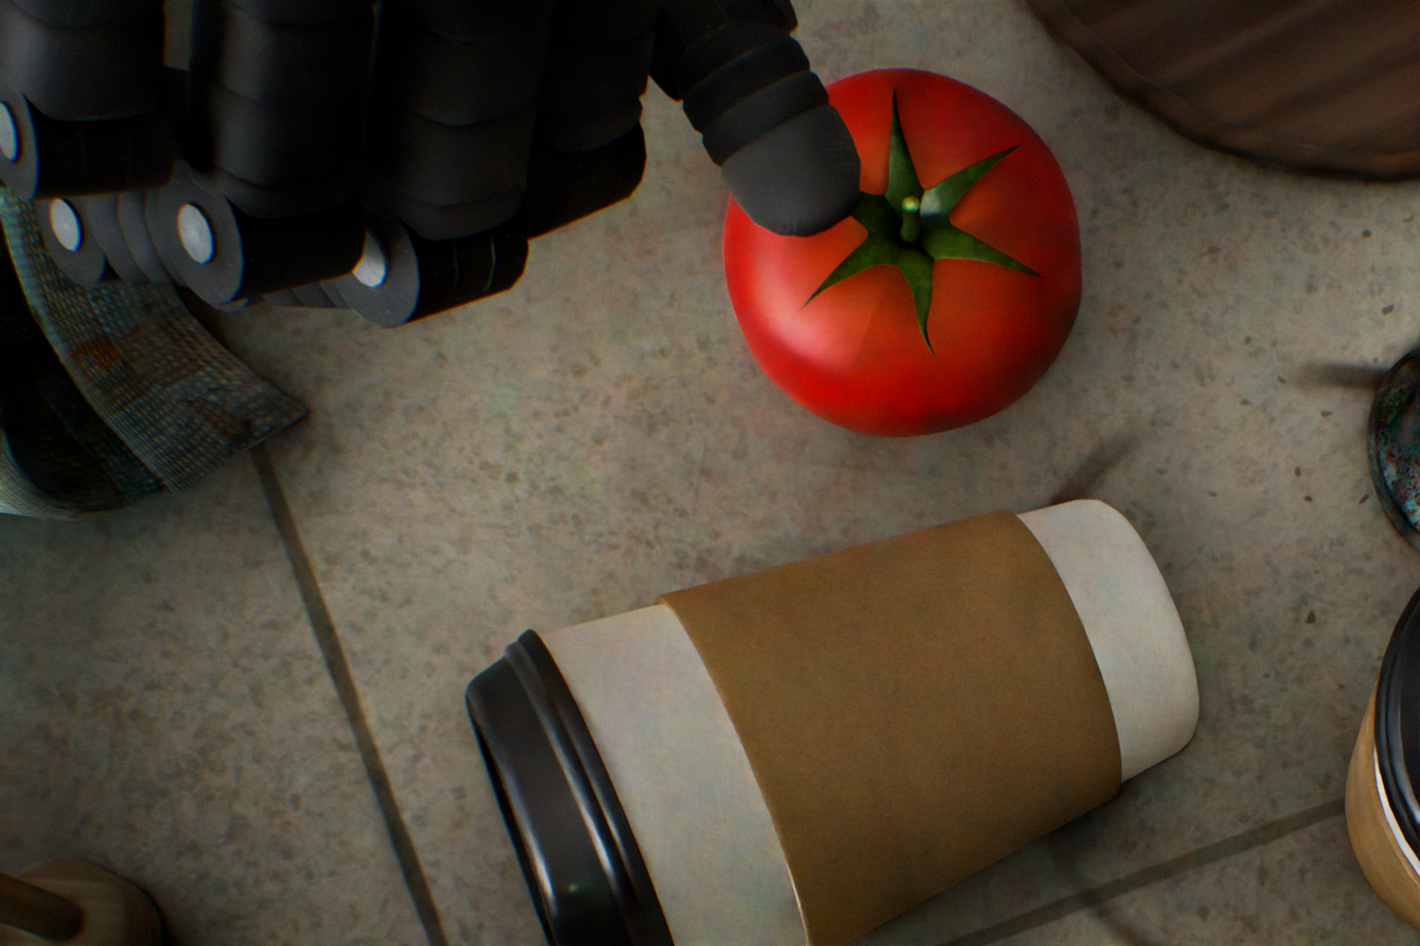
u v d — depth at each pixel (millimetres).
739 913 470
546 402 533
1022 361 505
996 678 478
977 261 497
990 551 487
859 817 472
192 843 519
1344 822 535
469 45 328
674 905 464
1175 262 545
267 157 322
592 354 535
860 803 471
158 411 507
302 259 334
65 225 351
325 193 330
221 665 523
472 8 325
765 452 535
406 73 331
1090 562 489
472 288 351
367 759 523
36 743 519
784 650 472
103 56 309
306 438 529
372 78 334
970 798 480
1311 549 541
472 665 526
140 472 517
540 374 534
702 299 538
